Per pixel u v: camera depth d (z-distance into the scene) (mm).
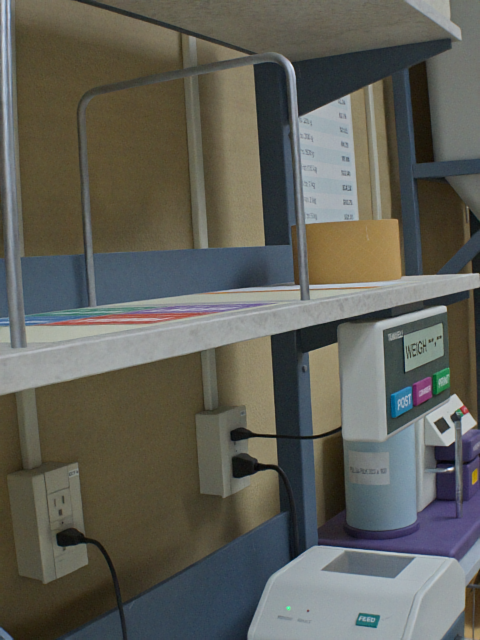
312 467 1232
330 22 972
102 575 987
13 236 421
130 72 1056
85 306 818
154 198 1097
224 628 1064
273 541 1179
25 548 859
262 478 1319
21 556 864
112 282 854
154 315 610
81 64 976
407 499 1307
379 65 1114
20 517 858
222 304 701
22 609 871
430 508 1436
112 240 1023
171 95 1132
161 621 950
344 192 1592
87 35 984
